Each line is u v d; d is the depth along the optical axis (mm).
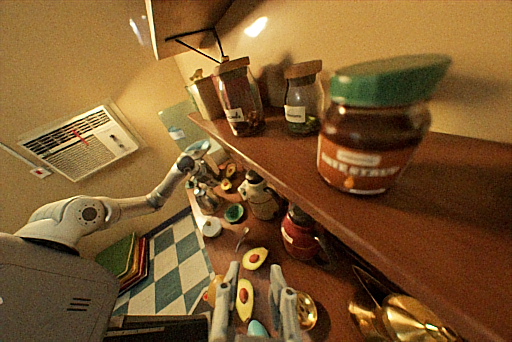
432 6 104
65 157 886
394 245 80
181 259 1402
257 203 516
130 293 1239
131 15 839
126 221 1473
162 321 513
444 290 59
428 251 72
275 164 178
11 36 619
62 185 1026
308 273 418
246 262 465
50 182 974
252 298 380
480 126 116
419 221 85
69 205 266
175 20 269
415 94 58
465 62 105
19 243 187
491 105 105
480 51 97
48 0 634
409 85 56
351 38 164
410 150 74
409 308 184
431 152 123
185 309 1044
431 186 99
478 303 52
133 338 395
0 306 145
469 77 107
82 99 893
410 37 124
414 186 103
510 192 79
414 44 124
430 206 89
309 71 153
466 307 53
